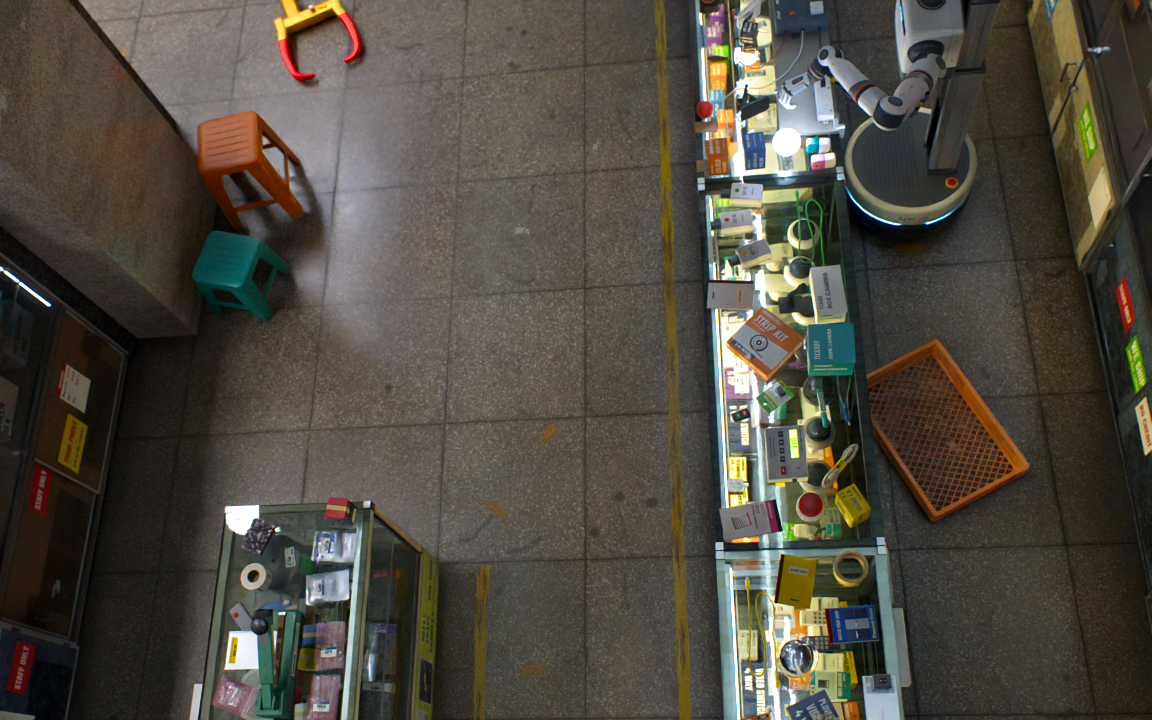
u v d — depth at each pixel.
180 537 4.700
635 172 5.071
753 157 3.811
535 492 4.534
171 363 5.050
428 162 5.273
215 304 5.038
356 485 4.670
